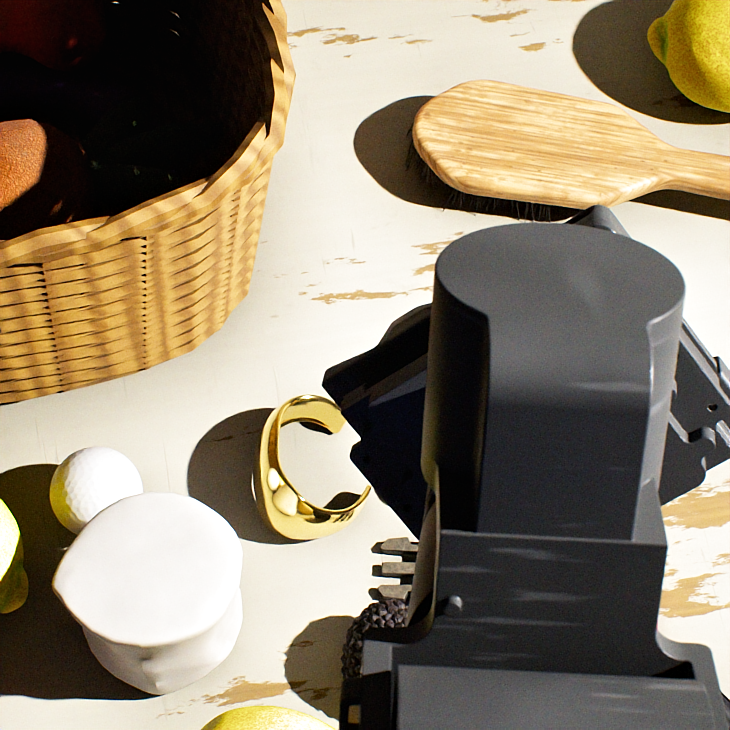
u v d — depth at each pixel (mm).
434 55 1055
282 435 958
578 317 432
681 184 991
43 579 925
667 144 997
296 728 833
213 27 986
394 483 584
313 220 1010
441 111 1002
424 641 448
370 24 1062
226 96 986
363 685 436
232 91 954
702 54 993
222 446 955
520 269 451
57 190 925
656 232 1011
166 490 945
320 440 958
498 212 1014
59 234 809
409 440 570
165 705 900
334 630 917
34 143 922
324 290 993
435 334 450
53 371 937
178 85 1036
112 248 833
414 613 473
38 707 899
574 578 439
